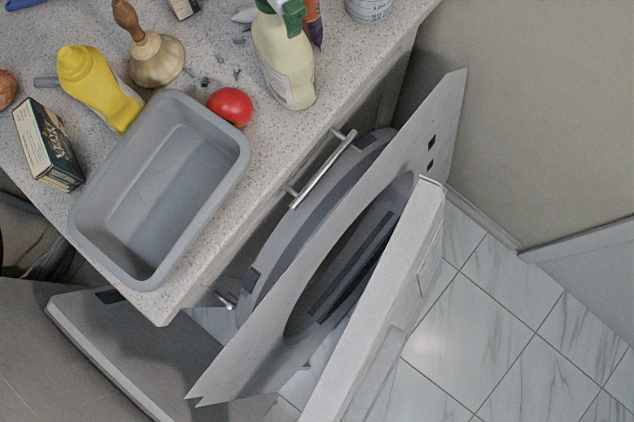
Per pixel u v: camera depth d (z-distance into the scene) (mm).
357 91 682
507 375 1493
